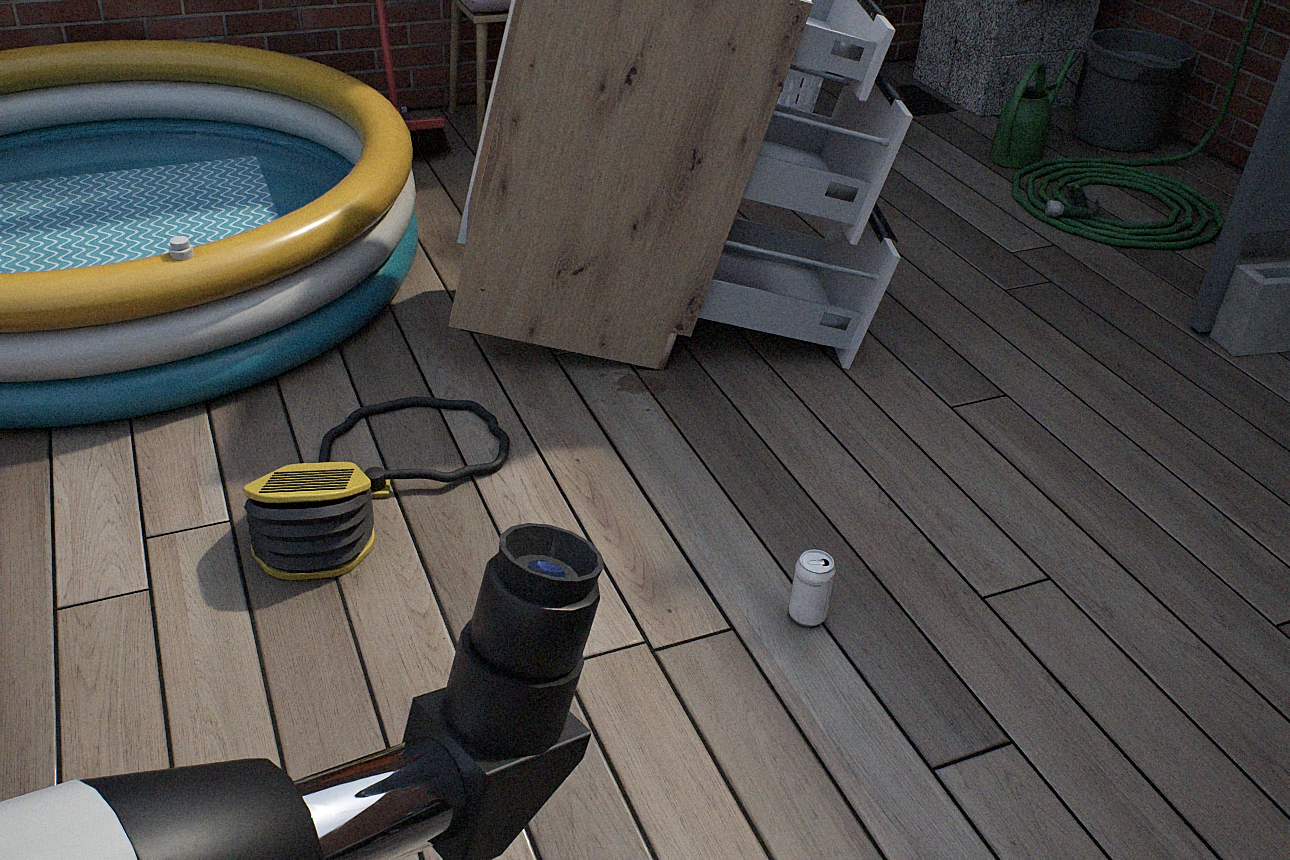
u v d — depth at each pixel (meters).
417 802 0.392
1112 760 1.754
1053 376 2.628
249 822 0.340
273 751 1.698
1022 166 3.578
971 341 2.732
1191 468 2.364
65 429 2.301
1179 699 1.859
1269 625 2.004
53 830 0.308
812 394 2.521
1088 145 3.766
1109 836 1.645
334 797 0.376
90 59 3.153
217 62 3.181
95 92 3.208
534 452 2.308
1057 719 1.814
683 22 2.135
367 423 2.367
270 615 1.918
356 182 2.529
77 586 1.953
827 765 1.724
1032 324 2.809
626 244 2.386
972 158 3.634
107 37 3.297
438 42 3.666
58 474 2.188
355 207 2.471
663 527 2.144
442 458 2.279
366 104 2.910
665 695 1.817
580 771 1.694
